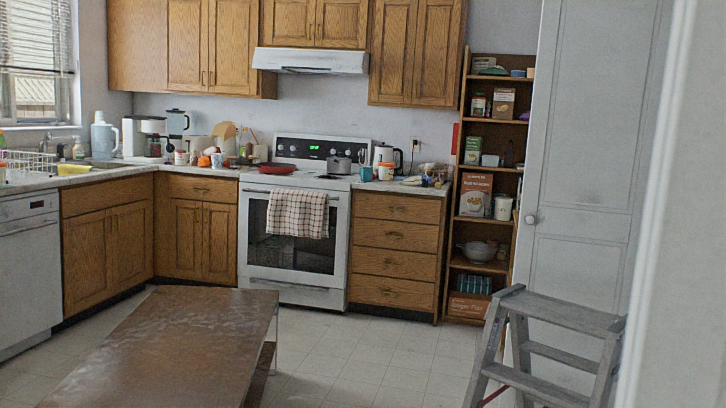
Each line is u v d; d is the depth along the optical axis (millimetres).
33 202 2821
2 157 3080
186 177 3828
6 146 3211
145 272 3851
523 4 3738
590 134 2310
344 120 4137
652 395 529
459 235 4066
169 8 3965
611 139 2290
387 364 3065
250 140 4327
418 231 3525
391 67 3678
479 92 3513
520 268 2476
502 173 3928
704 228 494
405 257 3571
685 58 480
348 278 3703
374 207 3565
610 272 2370
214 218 3832
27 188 2760
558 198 2385
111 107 4248
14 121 3516
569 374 2485
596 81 2274
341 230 3591
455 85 3624
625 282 2357
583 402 1717
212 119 4370
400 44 3642
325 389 2756
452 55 3579
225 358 2052
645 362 526
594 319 1805
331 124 4163
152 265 3962
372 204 3564
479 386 1915
